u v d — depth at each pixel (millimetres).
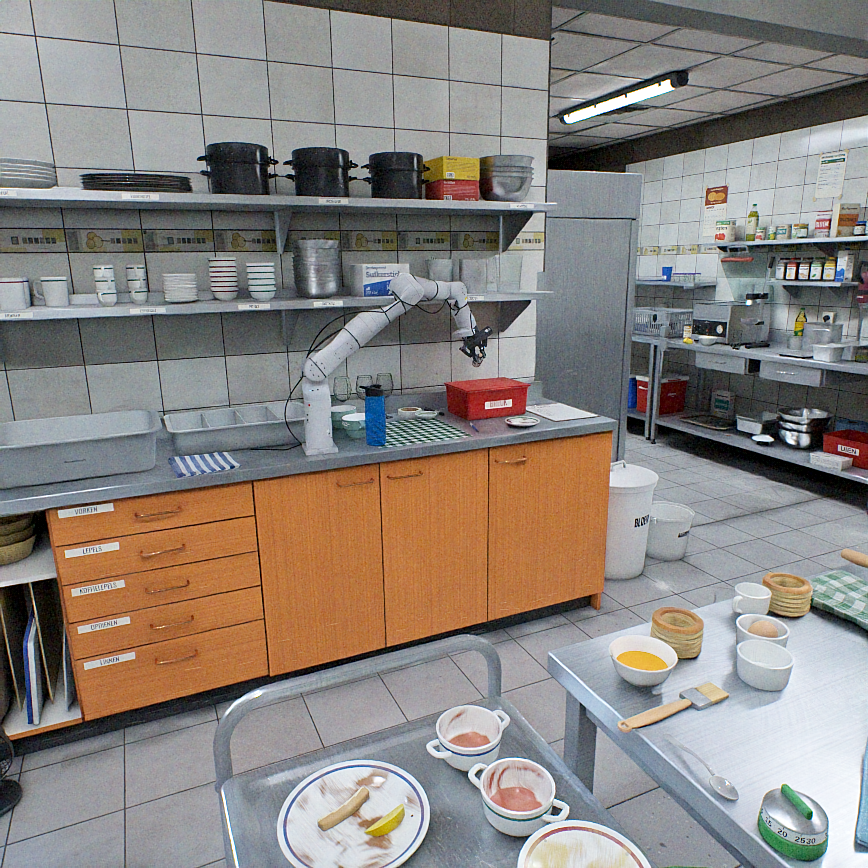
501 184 2715
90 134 2303
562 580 2897
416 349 2990
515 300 2990
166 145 2405
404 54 2675
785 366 4529
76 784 2066
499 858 877
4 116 2194
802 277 4933
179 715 2378
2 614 2135
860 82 4534
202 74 2400
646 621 2957
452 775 1020
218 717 2365
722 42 3683
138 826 1907
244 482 2218
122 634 2167
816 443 4707
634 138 6510
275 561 2328
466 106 2829
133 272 2339
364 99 2651
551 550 2832
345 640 2517
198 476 2130
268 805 968
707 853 1794
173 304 2302
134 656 2199
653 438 5806
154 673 2241
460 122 2834
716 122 5653
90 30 2236
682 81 4231
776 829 744
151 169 2403
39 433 2314
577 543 2883
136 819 1931
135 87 2325
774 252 5290
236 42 2421
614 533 3270
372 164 2525
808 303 5078
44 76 2213
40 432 2315
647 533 3367
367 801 963
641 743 934
